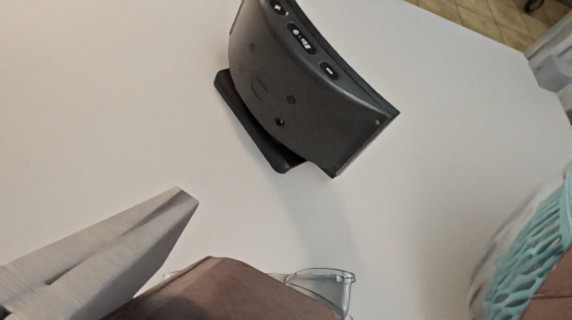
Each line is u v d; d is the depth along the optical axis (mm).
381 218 382
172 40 399
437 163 456
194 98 372
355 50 511
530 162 530
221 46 421
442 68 570
